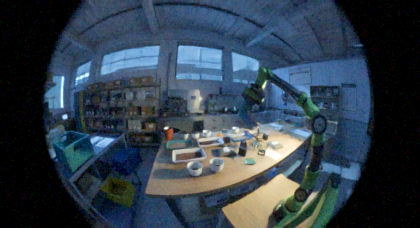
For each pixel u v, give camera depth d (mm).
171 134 885
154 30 1899
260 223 174
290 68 2417
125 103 2168
